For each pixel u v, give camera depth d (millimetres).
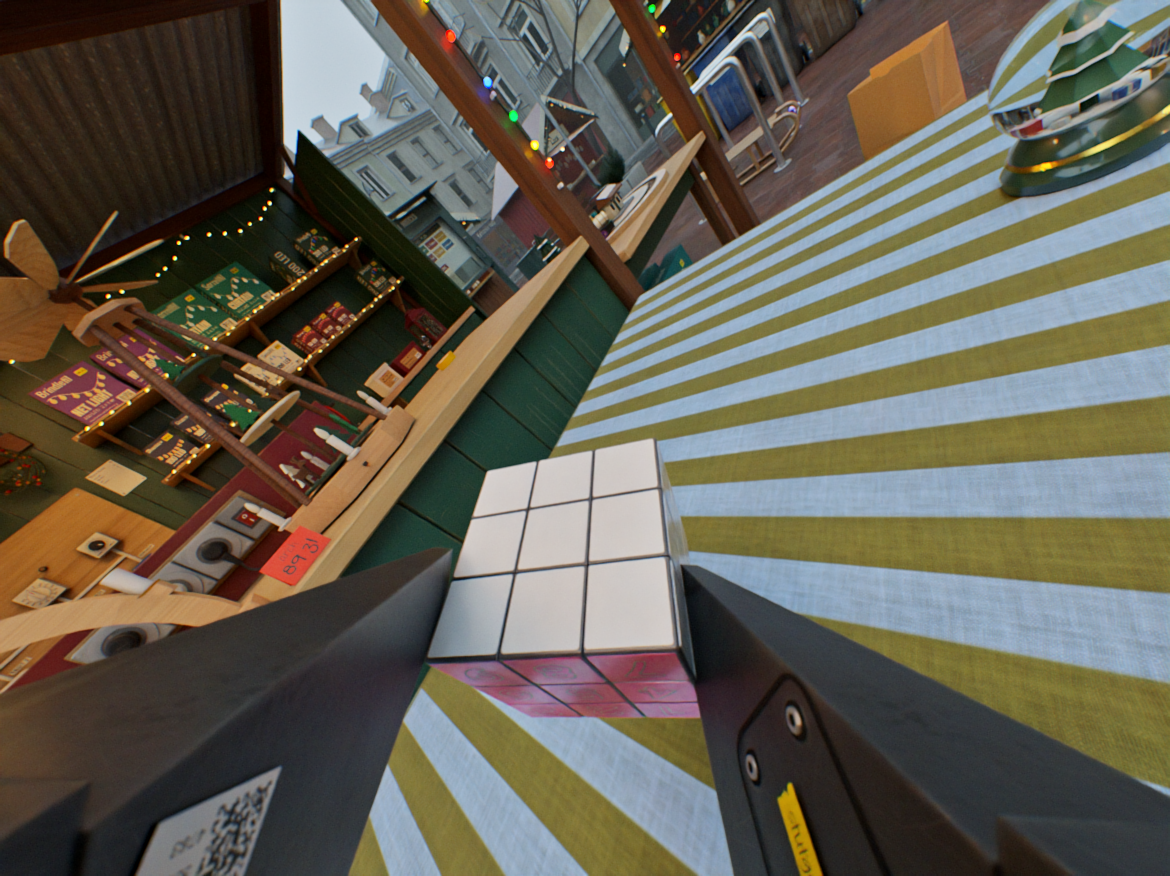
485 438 623
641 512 92
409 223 4070
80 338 478
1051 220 214
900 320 240
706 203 1463
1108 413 146
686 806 156
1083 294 178
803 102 3538
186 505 1918
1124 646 111
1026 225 222
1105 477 135
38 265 432
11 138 1353
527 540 98
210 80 1757
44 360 1713
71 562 1646
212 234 2158
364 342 2579
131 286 567
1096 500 133
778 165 2833
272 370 561
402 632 70
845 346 257
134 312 502
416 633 77
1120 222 188
